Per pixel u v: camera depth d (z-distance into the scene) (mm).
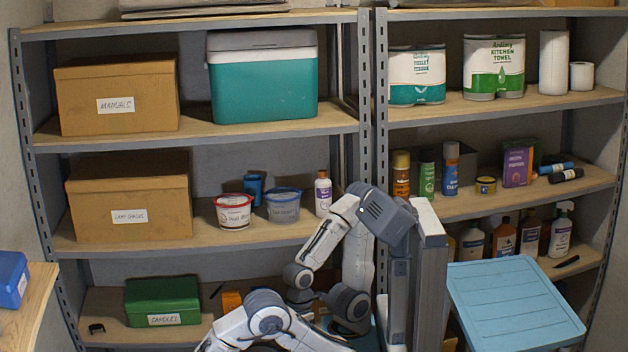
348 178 2036
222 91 1573
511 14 1656
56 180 1718
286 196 1698
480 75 1793
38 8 1642
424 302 1217
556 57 1822
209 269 1968
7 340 654
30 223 1360
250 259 1999
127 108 1489
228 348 1013
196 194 1915
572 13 1713
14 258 873
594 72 2087
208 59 1566
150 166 1641
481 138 2150
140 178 1529
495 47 1785
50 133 1490
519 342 1150
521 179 1902
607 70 2002
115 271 1883
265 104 1609
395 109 1734
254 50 1573
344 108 1770
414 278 1423
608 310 1911
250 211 1674
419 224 1265
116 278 1887
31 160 1380
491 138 2161
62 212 1736
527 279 1455
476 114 1678
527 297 1356
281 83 1609
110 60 1574
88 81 1452
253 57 1576
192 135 1485
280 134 1541
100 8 1744
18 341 669
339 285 1549
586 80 1889
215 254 1964
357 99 1905
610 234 1917
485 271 1534
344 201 1489
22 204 1318
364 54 1561
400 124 1621
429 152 1781
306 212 1774
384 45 1571
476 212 1735
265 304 1030
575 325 1172
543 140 2228
